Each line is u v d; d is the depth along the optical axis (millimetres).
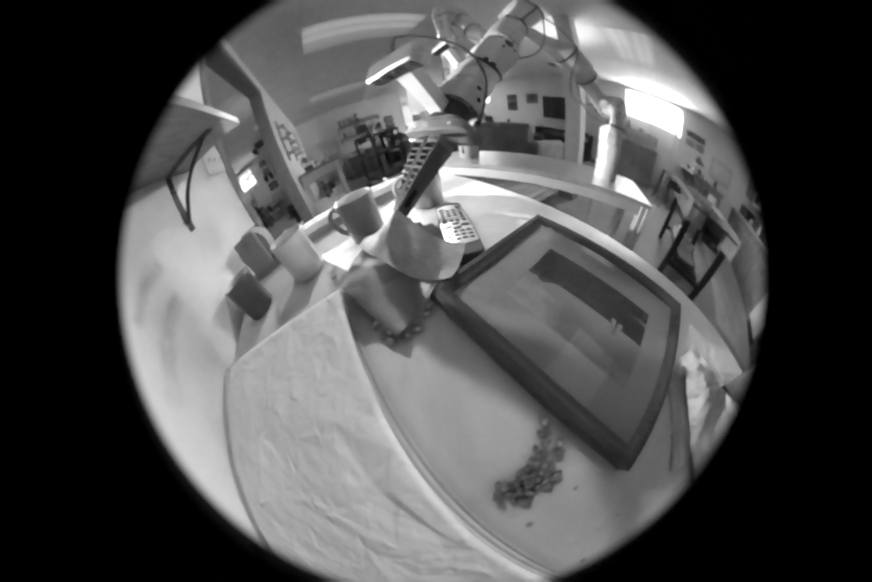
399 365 177
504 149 2161
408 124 5298
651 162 1579
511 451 102
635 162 1938
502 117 4463
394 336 202
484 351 173
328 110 2936
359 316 229
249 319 267
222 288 241
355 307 241
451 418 133
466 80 147
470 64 140
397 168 3268
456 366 167
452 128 167
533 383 125
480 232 308
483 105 165
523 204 356
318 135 3378
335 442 100
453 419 132
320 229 427
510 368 140
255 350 175
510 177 588
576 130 1171
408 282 241
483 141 2361
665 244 1012
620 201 380
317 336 182
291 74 705
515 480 80
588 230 268
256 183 3515
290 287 308
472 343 181
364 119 3816
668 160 1254
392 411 140
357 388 137
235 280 233
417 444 119
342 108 3243
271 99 916
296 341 180
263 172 3377
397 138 3936
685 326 97
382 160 4420
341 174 2010
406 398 151
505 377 151
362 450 96
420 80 124
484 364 164
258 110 650
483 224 323
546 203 1764
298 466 74
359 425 113
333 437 103
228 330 218
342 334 180
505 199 382
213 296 200
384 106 3835
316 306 216
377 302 212
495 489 78
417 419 136
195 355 95
